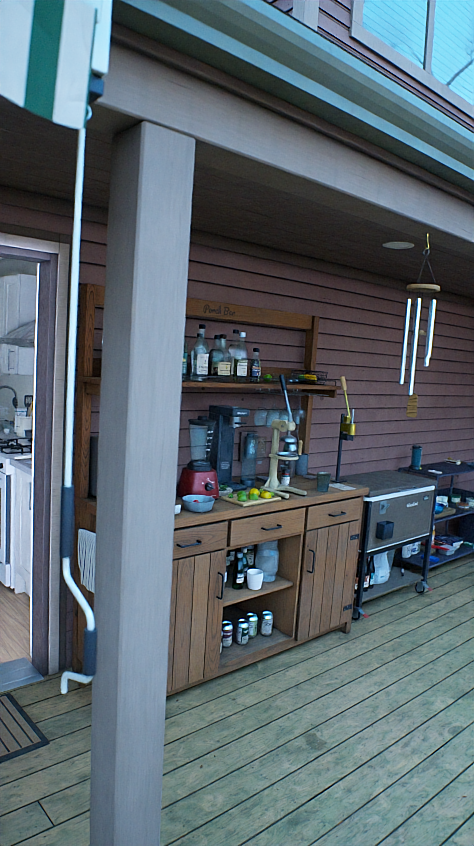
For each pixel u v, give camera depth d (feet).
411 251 10.663
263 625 10.405
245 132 4.466
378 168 5.580
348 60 4.415
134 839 4.664
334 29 10.322
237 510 8.999
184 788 7.028
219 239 10.443
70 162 6.724
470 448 17.869
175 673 8.629
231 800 6.875
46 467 8.881
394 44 11.523
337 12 10.317
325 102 4.525
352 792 7.122
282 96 4.473
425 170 5.932
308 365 12.115
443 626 12.080
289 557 10.427
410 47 11.867
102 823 4.691
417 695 9.427
